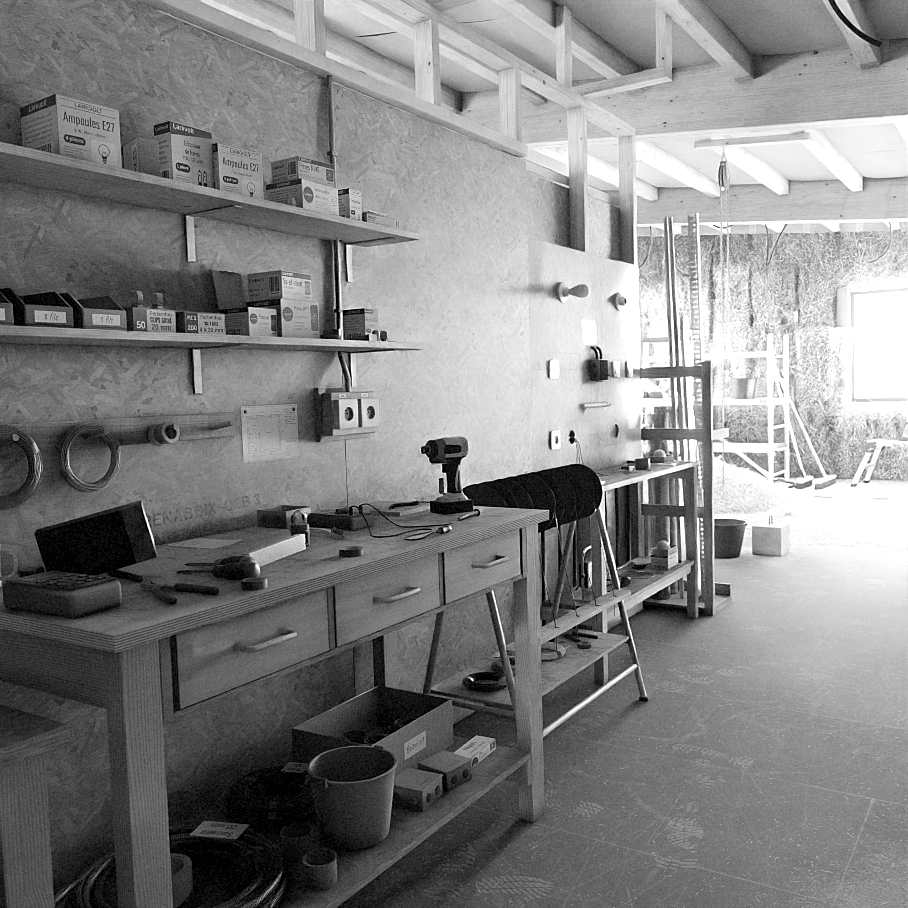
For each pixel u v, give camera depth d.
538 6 3.940
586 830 2.424
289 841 1.927
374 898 2.131
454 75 5.206
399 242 2.669
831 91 4.478
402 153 2.890
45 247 1.857
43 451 1.837
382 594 1.889
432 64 3.049
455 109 5.586
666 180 8.086
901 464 9.843
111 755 1.381
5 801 1.209
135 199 1.979
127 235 2.023
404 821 2.091
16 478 1.811
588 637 3.399
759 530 6.107
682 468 4.323
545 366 3.752
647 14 4.115
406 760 2.340
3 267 1.782
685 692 3.471
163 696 1.416
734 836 2.368
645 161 6.824
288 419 2.465
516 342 3.540
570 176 4.102
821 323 10.171
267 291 2.249
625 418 4.490
